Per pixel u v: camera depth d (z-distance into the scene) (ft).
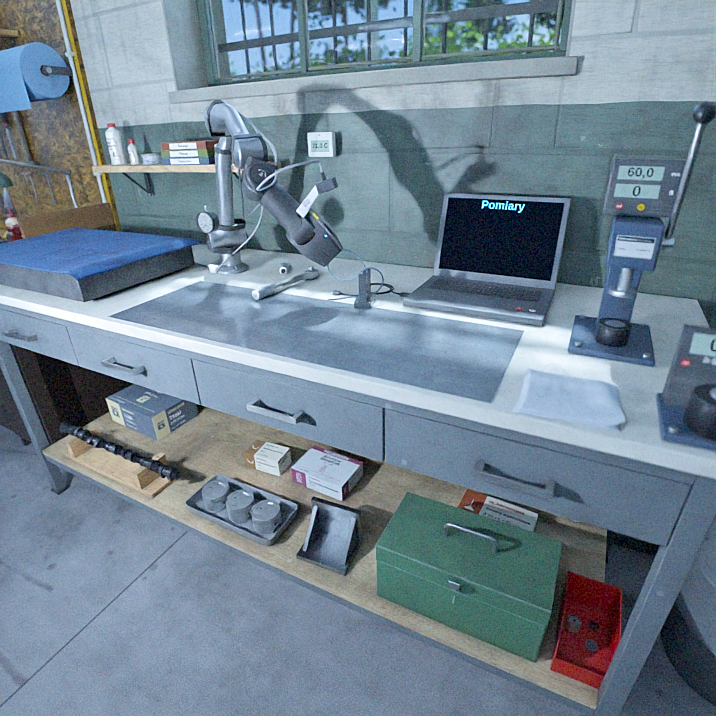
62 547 5.181
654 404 2.300
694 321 3.260
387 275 4.459
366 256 5.014
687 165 2.284
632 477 2.202
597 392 2.354
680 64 3.171
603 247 3.900
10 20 5.944
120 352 3.847
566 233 3.997
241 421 6.181
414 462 2.818
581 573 3.922
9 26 5.999
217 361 3.289
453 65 3.796
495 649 3.361
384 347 2.979
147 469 4.945
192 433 5.955
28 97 5.626
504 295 3.670
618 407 2.240
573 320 3.326
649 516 2.243
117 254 4.276
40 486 6.120
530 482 2.488
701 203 3.450
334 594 3.879
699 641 3.506
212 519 4.506
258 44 5.392
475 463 2.607
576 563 4.017
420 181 4.404
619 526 2.344
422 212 4.522
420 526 3.675
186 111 5.317
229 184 4.208
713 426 1.932
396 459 2.877
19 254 4.453
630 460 2.169
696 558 3.531
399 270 4.607
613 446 2.079
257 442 5.404
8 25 6.000
